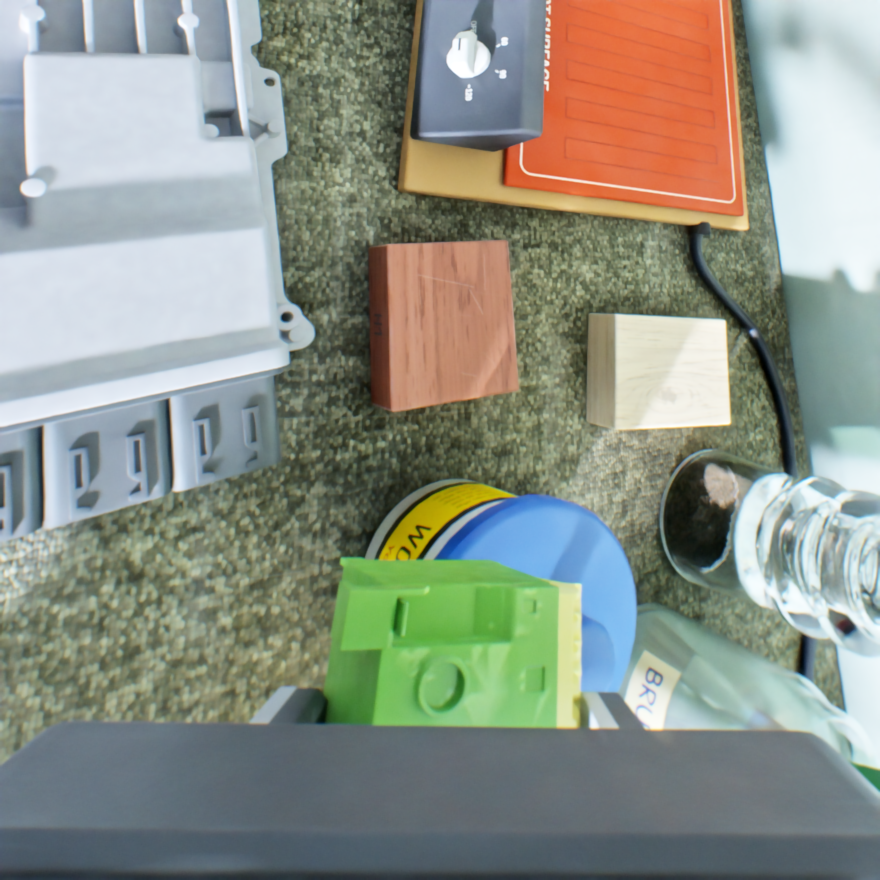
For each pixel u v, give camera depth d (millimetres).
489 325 283
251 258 226
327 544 250
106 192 215
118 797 67
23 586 206
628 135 363
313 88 296
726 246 395
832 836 64
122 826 62
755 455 362
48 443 187
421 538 232
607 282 346
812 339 392
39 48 227
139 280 208
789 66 432
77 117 217
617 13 384
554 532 224
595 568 227
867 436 358
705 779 73
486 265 290
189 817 64
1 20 226
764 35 452
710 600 324
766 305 398
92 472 190
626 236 360
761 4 458
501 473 290
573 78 355
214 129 238
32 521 181
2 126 224
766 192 425
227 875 60
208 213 228
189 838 62
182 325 211
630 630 227
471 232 315
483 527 214
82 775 70
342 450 261
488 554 211
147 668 215
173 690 217
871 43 387
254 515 241
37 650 204
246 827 63
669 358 324
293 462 252
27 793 67
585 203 340
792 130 423
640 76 380
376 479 265
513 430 298
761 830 64
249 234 228
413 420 278
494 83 293
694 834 64
